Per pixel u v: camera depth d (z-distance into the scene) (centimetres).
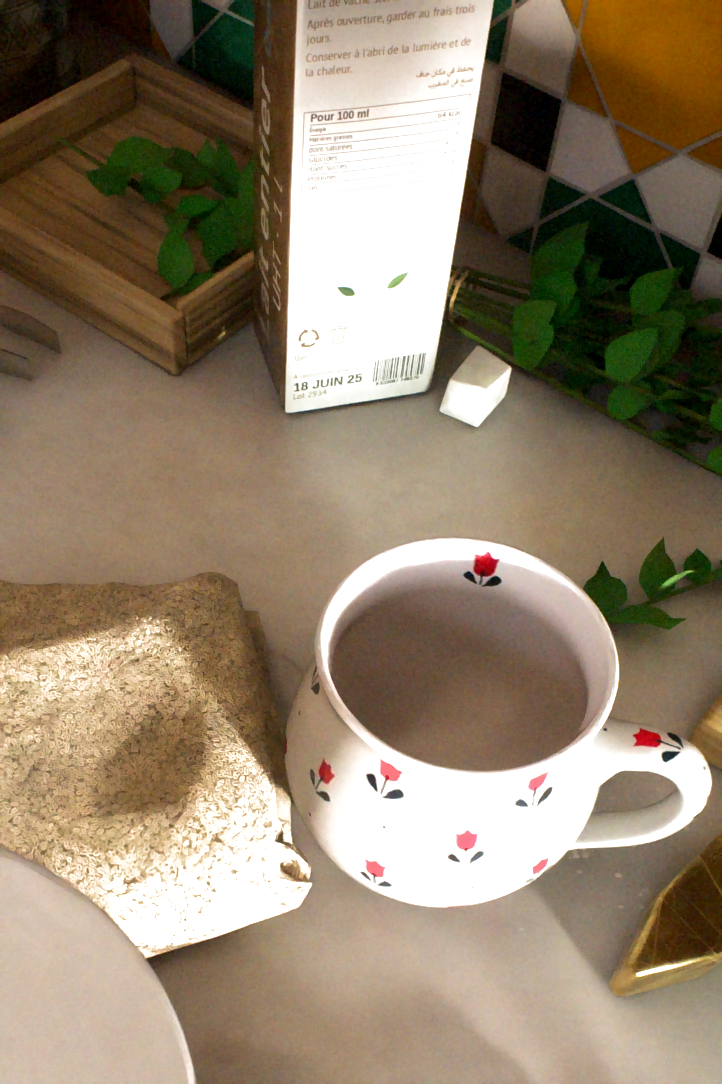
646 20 46.3
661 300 47.7
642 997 36.4
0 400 50.8
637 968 34.6
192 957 36.8
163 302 50.0
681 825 33.1
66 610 42.4
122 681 38.4
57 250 51.8
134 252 55.6
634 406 49.6
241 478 48.5
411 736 40.4
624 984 35.3
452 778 29.8
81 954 20.5
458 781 29.9
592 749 32.1
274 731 40.5
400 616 37.4
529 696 38.9
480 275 52.0
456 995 36.3
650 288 47.9
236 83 64.0
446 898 33.9
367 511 47.6
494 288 52.7
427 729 40.5
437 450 49.7
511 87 52.3
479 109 54.2
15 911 20.9
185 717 37.4
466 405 49.4
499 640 38.1
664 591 44.9
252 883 35.2
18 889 21.2
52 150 59.8
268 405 51.0
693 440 49.9
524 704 39.1
